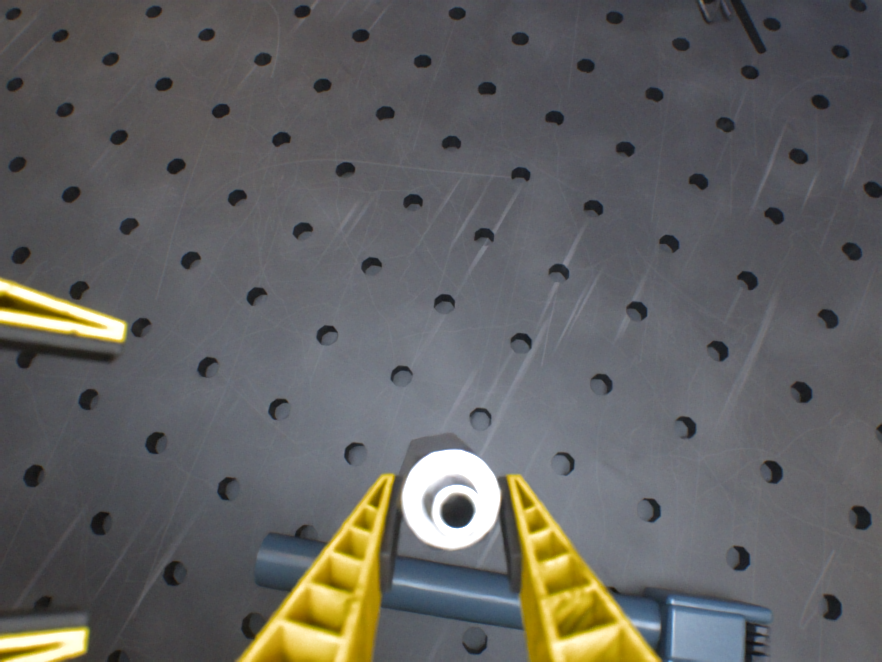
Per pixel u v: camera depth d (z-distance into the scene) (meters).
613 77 0.398
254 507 0.314
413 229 0.365
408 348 0.340
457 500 0.126
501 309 0.346
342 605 0.088
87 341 0.088
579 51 0.406
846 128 0.381
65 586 0.303
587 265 0.354
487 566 0.302
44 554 0.309
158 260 0.362
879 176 0.369
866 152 0.375
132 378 0.339
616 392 0.329
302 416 0.329
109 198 0.378
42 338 0.084
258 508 0.314
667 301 0.345
